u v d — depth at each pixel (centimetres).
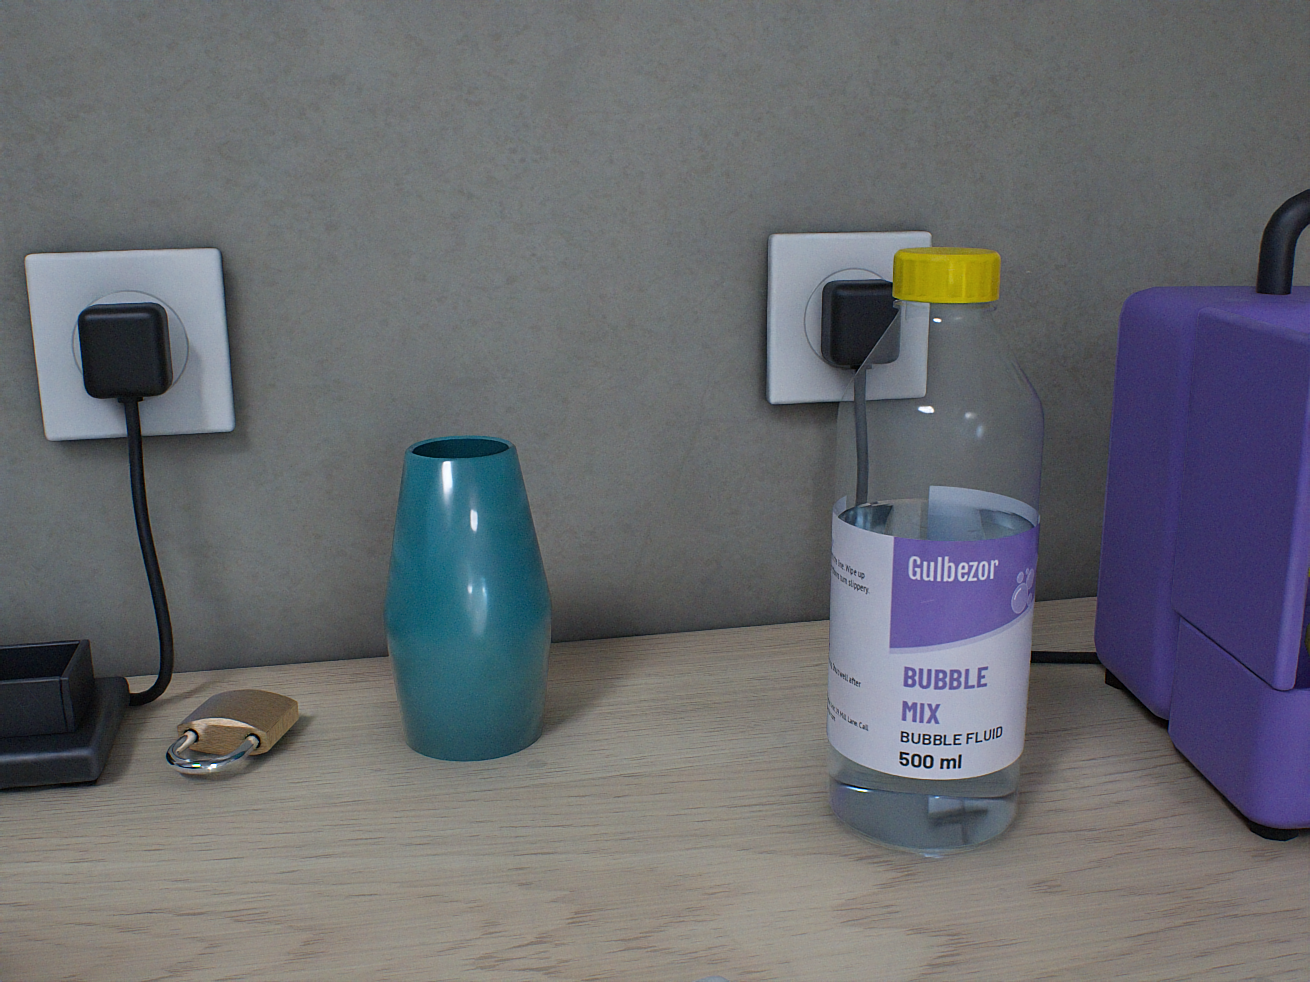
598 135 62.6
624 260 64.3
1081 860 46.9
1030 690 61.5
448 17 59.9
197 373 60.2
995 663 45.6
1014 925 43.1
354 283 61.9
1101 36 66.6
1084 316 70.3
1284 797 46.7
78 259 57.9
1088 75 67.0
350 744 56.4
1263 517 46.2
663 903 44.6
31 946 41.9
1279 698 46.0
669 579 68.9
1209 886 45.1
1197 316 51.7
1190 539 51.8
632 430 66.5
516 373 64.6
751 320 66.4
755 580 70.0
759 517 69.2
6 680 52.4
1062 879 45.7
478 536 52.8
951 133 66.2
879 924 43.2
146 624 63.7
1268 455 45.7
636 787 52.6
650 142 63.2
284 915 43.8
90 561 62.4
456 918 43.7
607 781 53.1
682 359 66.2
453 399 64.2
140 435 58.9
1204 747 50.9
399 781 53.2
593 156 62.8
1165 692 55.2
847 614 46.9
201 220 59.8
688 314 65.7
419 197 61.6
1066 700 60.4
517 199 62.5
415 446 55.0
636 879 46.0
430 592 52.9
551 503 66.6
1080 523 73.3
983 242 68.0
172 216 59.5
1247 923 42.9
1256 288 55.6
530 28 60.7
